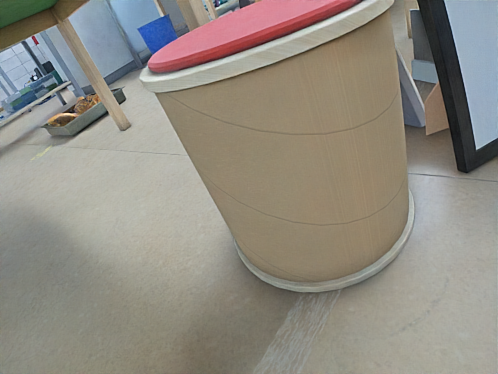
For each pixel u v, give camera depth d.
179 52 0.276
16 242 0.815
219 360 0.350
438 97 0.480
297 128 0.251
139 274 0.525
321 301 0.366
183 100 0.267
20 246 0.785
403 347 0.287
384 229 0.345
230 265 0.468
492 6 0.369
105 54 2.546
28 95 2.259
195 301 0.436
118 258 0.583
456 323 0.283
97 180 0.941
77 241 0.692
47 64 4.251
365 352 0.298
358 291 0.357
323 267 0.356
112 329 0.444
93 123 1.617
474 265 0.321
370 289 0.353
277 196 0.298
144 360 0.383
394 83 0.281
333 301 0.359
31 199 1.052
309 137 0.257
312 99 0.238
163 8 2.559
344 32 0.212
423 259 0.355
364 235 0.334
